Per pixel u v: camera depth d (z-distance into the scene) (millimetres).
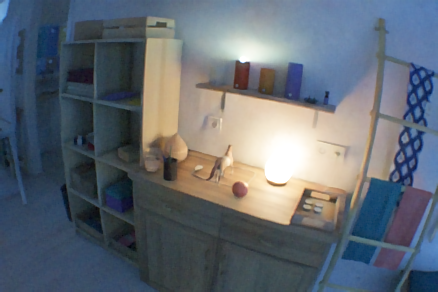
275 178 1428
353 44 1239
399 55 1128
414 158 1157
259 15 1423
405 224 1145
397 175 1209
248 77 1466
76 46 1808
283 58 1433
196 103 1737
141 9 1741
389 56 1108
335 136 1411
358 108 1316
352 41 1237
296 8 1321
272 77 1388
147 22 1381
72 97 1747
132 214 1850
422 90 1053
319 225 1098
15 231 1984
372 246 1261
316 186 1456
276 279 1233
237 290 1359
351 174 1414
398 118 1126
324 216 1164
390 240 1205
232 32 1519
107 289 1678
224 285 1389
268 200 1295
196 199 1285
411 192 1103
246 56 1522
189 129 1807
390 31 1115
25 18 2477
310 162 1510
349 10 1192
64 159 1965
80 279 1705
